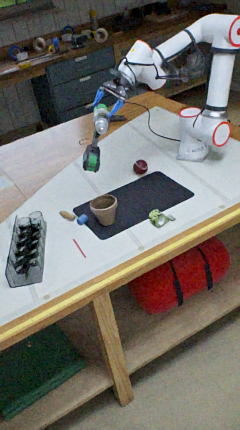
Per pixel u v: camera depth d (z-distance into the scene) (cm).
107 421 194.6
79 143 250.2
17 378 193.4
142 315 217.6
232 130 232.6
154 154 224.4
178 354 217.4
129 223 177.8
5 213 200.7
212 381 202.3
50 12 417.4
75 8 435.8
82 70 401.9
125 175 211.4
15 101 445.5
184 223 172.3
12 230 188.1
